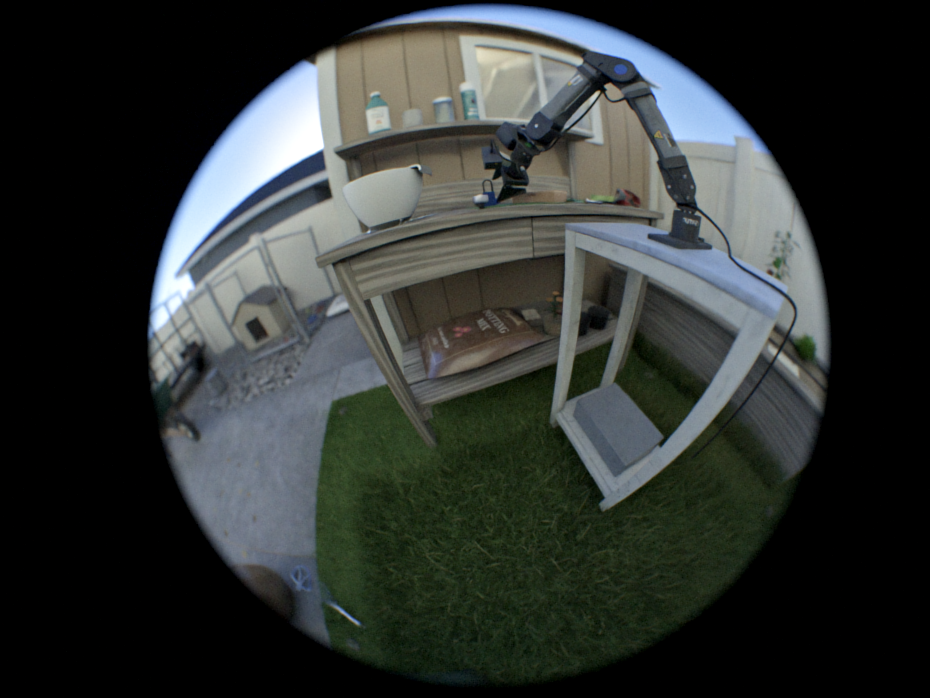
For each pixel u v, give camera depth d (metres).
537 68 0.525
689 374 0.864
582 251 0.474
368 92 0.446
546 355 0.922
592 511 0.603
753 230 0.607
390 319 1.125
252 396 1.300
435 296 1.167
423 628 0.287
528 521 0.609
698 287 0.210
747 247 0.704
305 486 0.732
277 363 1.696
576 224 0.437
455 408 1.105
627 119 0.787
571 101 0.258
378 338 0.563
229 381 1.549
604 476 0.598
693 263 0.204
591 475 0.682
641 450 0.549
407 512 0.640
